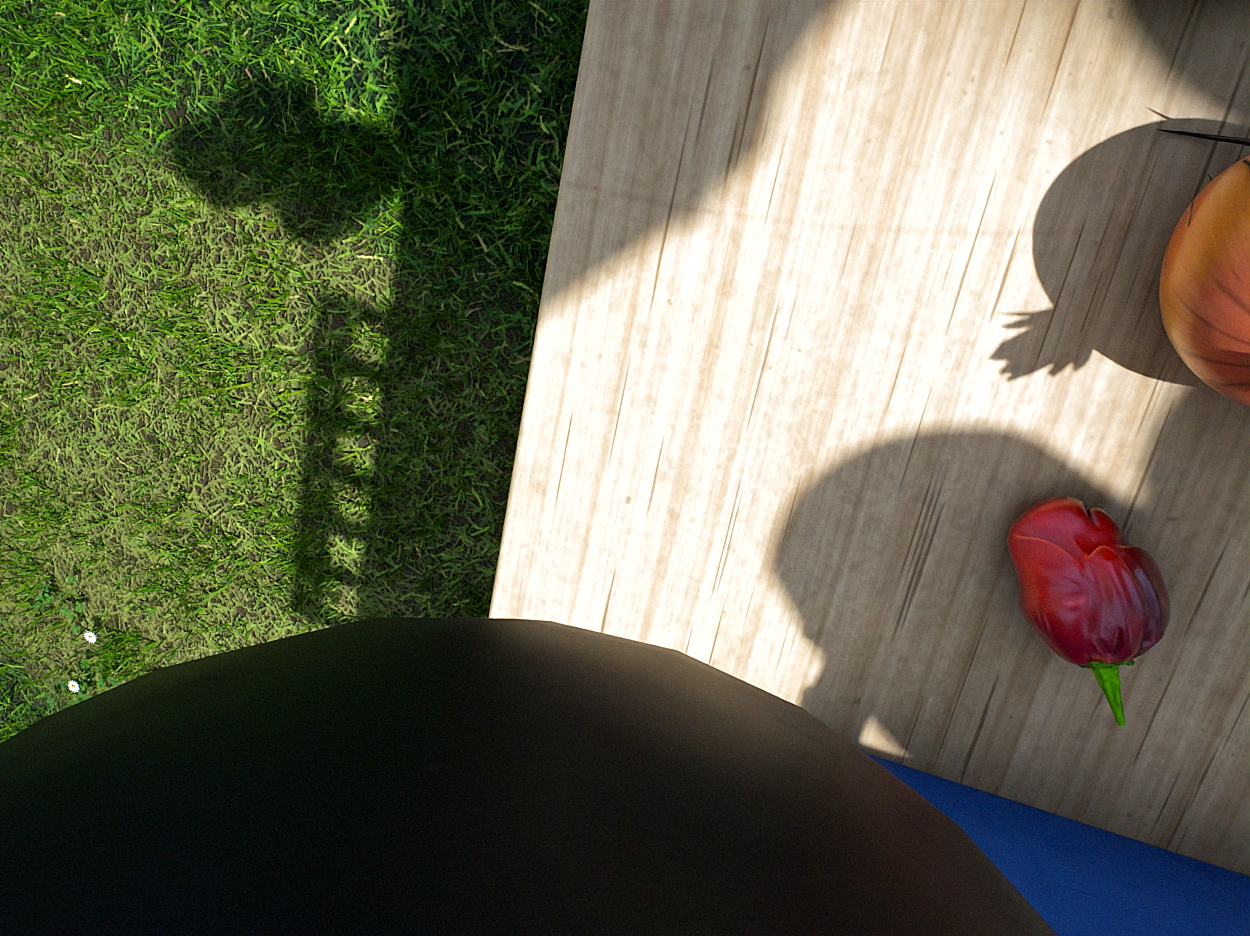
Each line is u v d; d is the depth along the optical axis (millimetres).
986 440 269
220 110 962
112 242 1041
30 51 1005
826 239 266
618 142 275
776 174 266
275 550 1092
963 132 250
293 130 946
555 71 853
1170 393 253
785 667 305
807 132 260
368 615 1074
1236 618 263
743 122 264
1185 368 250
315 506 1027
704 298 280
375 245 955
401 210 930
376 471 1026
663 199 276
